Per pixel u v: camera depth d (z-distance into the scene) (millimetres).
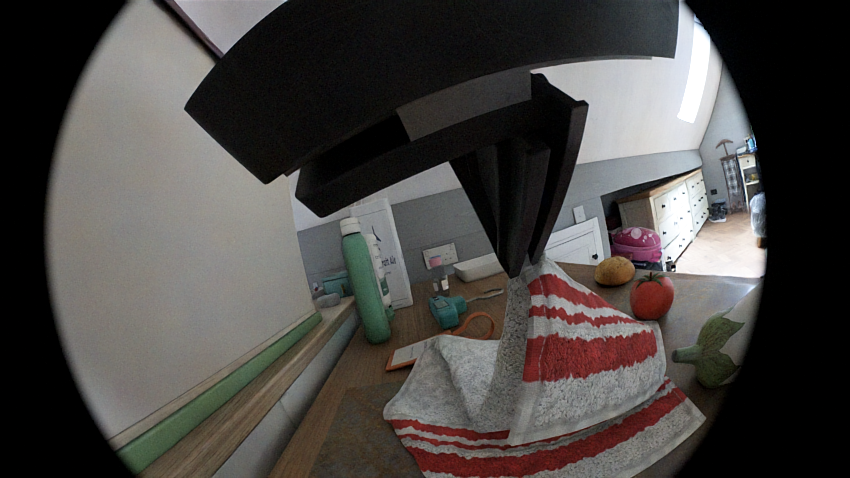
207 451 54
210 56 152
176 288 115
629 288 190
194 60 124
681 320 76
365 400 178
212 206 184
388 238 522
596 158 955
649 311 108
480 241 963
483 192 86
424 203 970
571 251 936
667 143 889
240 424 100
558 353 60
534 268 81
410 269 961
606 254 949
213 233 180
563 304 68
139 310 69
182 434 53
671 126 738
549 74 584
